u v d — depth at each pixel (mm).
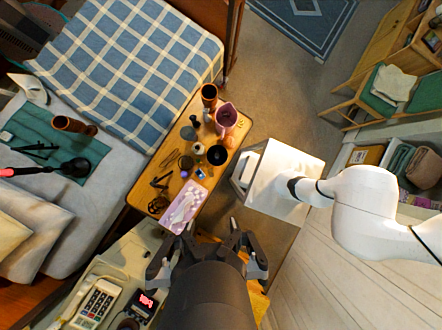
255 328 74
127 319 645
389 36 1299
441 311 575
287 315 1092
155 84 763
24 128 683
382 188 271
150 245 893
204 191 559
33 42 878
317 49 1544
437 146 972
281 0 1512
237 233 173
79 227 703
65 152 701
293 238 1436
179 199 520
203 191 550
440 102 853
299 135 1486
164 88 768
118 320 649
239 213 1377
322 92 1539
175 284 92
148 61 763
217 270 92
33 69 656
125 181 737
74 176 683
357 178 303
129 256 758
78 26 721
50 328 569
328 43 1564
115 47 745
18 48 963
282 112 1472
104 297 606
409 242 223
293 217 648
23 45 967
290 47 1511
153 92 760
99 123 679
